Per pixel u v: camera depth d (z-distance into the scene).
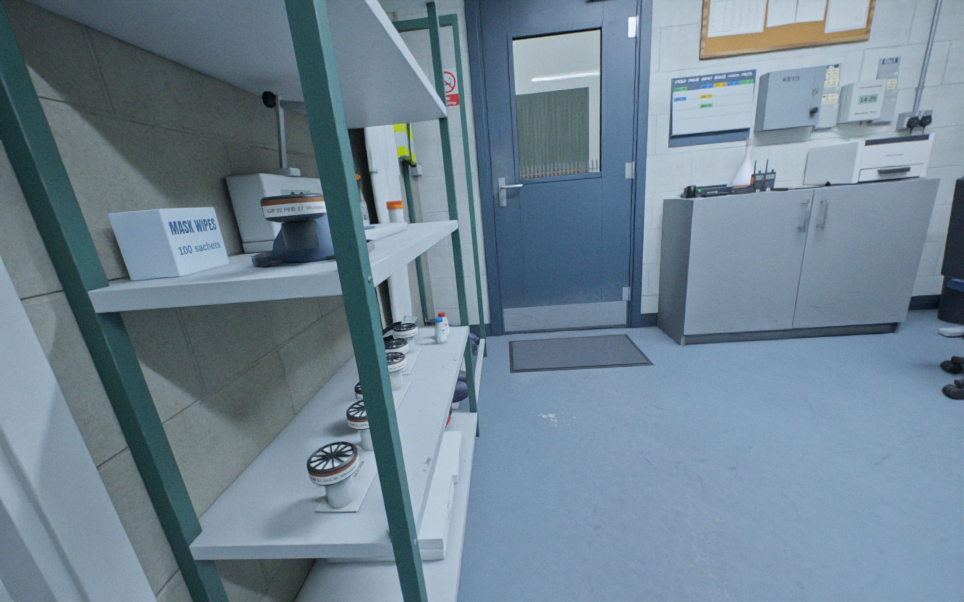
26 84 0.419
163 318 0.603
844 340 2.207
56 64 0.478
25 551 0.420
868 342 2.156
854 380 1.790
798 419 1.548
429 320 2.303
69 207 0.452
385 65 0.753
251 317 0.808
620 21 2.180
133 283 0.500
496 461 1.465
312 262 0.546
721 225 2.088
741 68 2.212
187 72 0.682
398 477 0.520
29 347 0.421
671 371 2.033
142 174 0.583
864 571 0.949
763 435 1.473
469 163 2.097
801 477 1.256
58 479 0.440
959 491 1.150
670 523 1.132
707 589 0.941
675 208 2.279
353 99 0.965
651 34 2.177
